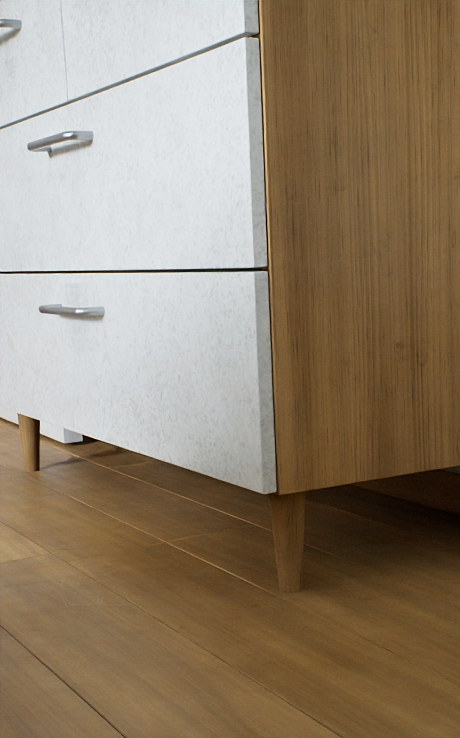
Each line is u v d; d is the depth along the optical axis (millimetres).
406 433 1236
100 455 2119
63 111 1538
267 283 1134
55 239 1616
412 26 1195
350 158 1170
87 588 1273
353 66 1162
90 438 2323
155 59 1274
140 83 1315
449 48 1222
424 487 1592
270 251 1131
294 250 1145
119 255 1419
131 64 1332
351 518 1543
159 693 963
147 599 1222
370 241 1191
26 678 1013
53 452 2176
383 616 1134
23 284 1762
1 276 1856
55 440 2319
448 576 1261
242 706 928
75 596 1246
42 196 1646
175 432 1323
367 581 1252
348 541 1424
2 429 2505
